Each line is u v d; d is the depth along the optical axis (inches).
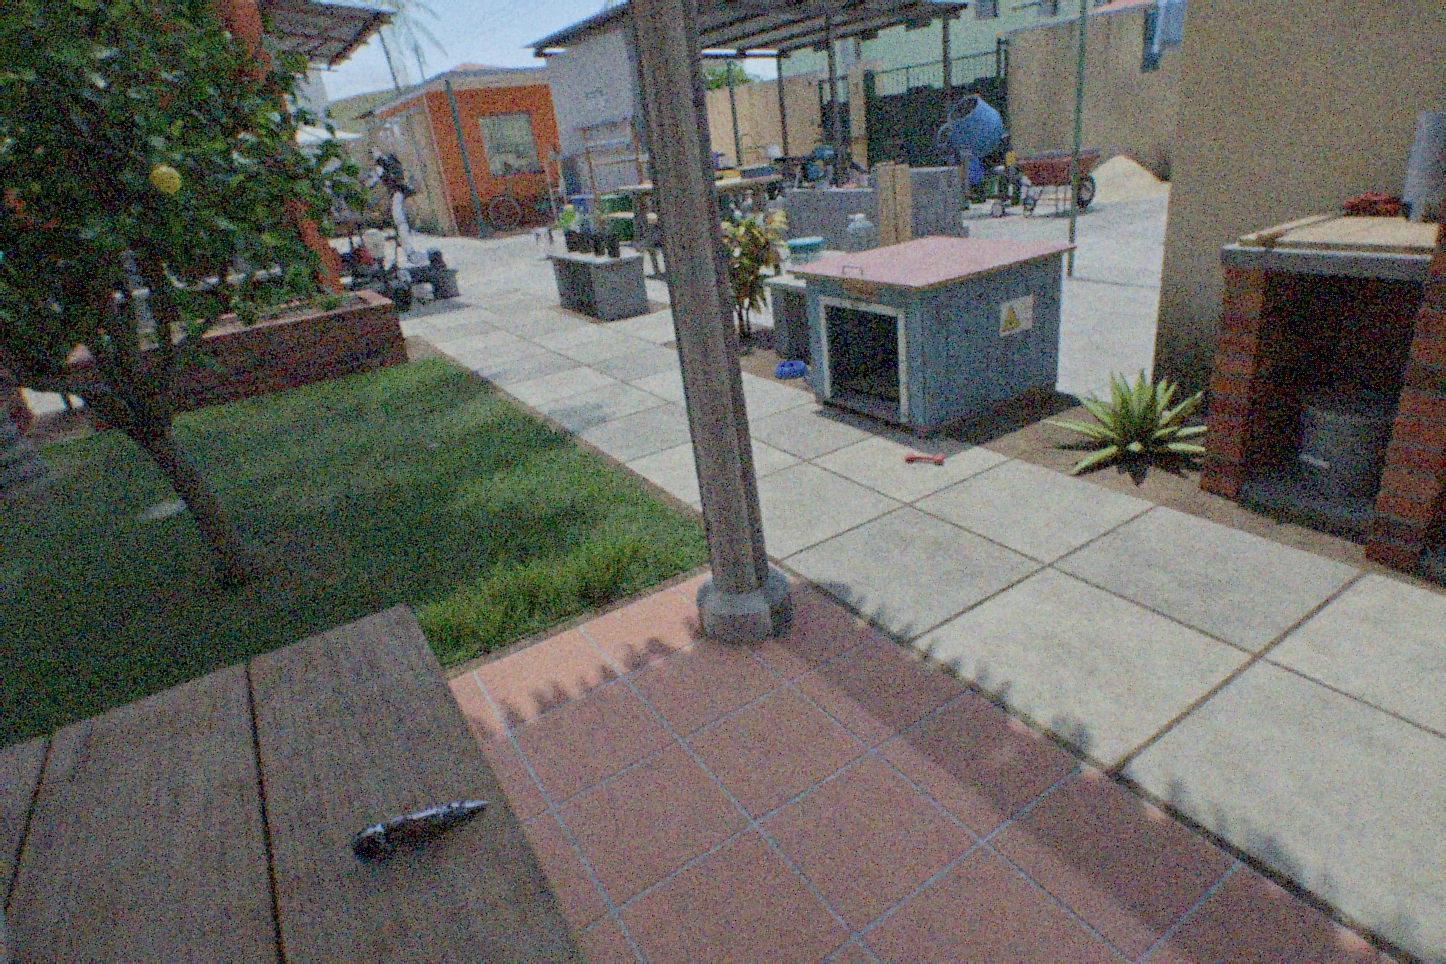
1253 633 74.90
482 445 146.66
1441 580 79.70
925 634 80.47
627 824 61.69
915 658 76.74
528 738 72.05
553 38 466.12
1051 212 368.29
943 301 120.54
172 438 101.62
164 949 21.37
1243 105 106.66
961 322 123.94
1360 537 88.48
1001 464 116.50
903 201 291.84
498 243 513.57
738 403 75.28
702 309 70.66
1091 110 457.65
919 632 80.59
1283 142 104.11
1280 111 103.34
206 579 108.68
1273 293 90.88
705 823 60.98
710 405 74.14
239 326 215.10
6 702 86.34
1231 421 96.85
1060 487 107.18
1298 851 53.51
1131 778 60.66
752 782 64.32
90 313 77.15
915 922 51.68
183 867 23.92
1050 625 79.40
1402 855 52.44
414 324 273.00
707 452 76.15
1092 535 94.64
